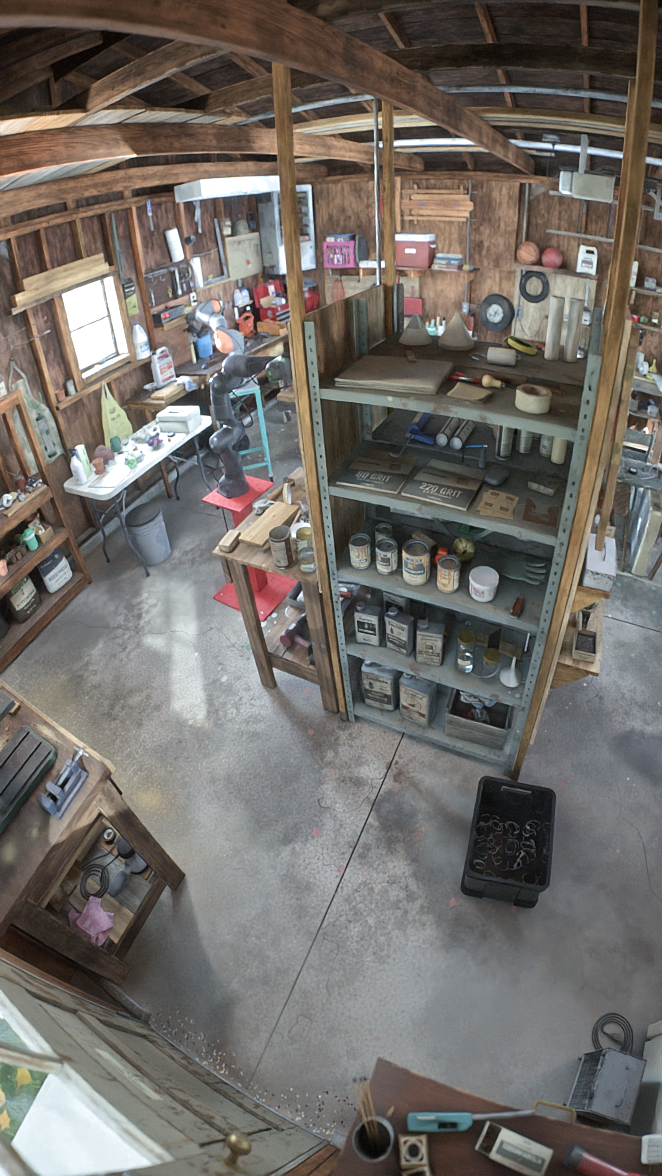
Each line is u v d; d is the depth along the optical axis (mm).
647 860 1967
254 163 3497
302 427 1581
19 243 2377
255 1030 1510
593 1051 1333
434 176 4172
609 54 1045
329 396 1488
